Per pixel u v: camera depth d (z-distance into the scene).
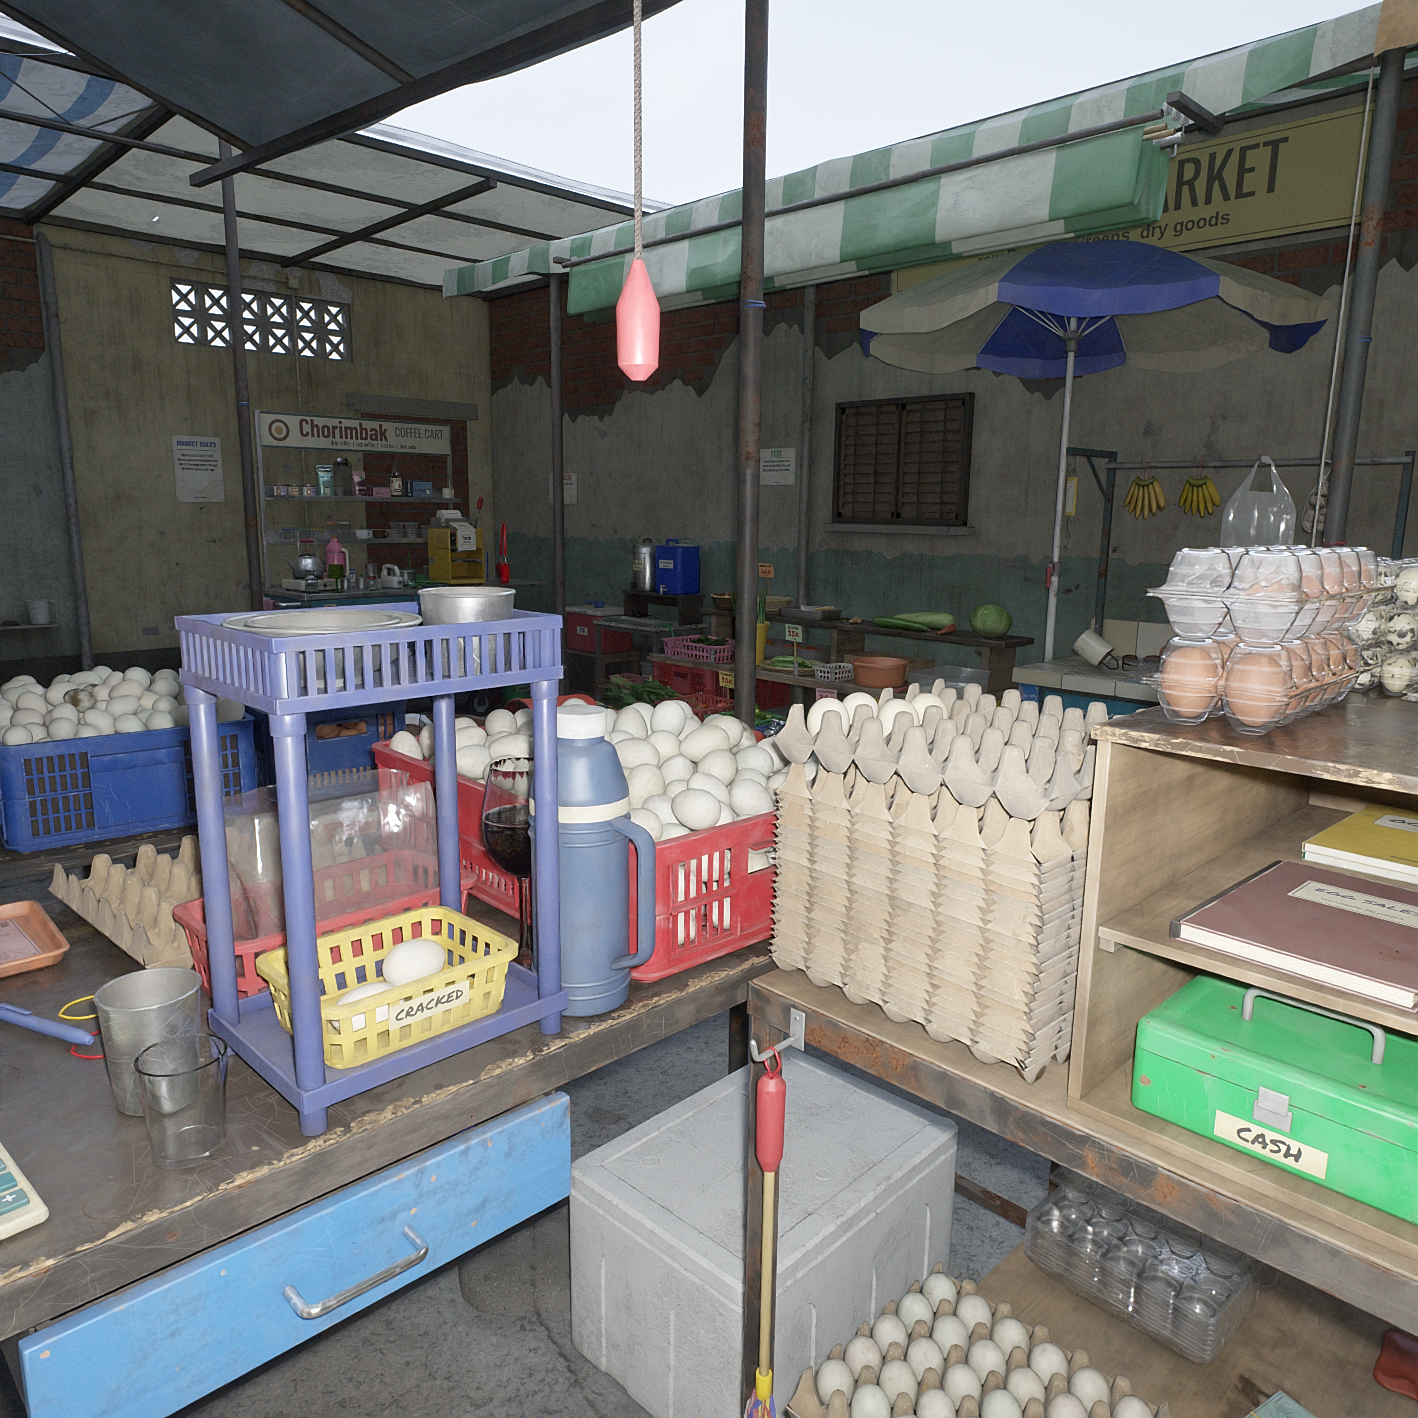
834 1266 1.563
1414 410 3.950
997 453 5.204
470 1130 0.895
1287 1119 0.745
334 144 4.814
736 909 1.120
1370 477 4.079
